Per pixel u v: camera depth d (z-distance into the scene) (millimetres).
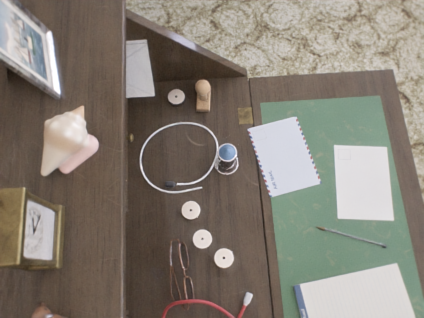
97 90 587
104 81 592
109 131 567
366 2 1853
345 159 824
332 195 802
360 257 765
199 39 1798
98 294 501
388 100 866
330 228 782
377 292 738
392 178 812
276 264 762
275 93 872
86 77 594
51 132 509
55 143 512
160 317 734
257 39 1796
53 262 487
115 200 537
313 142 837
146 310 738
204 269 760
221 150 746
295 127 846
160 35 718
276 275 756
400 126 847
